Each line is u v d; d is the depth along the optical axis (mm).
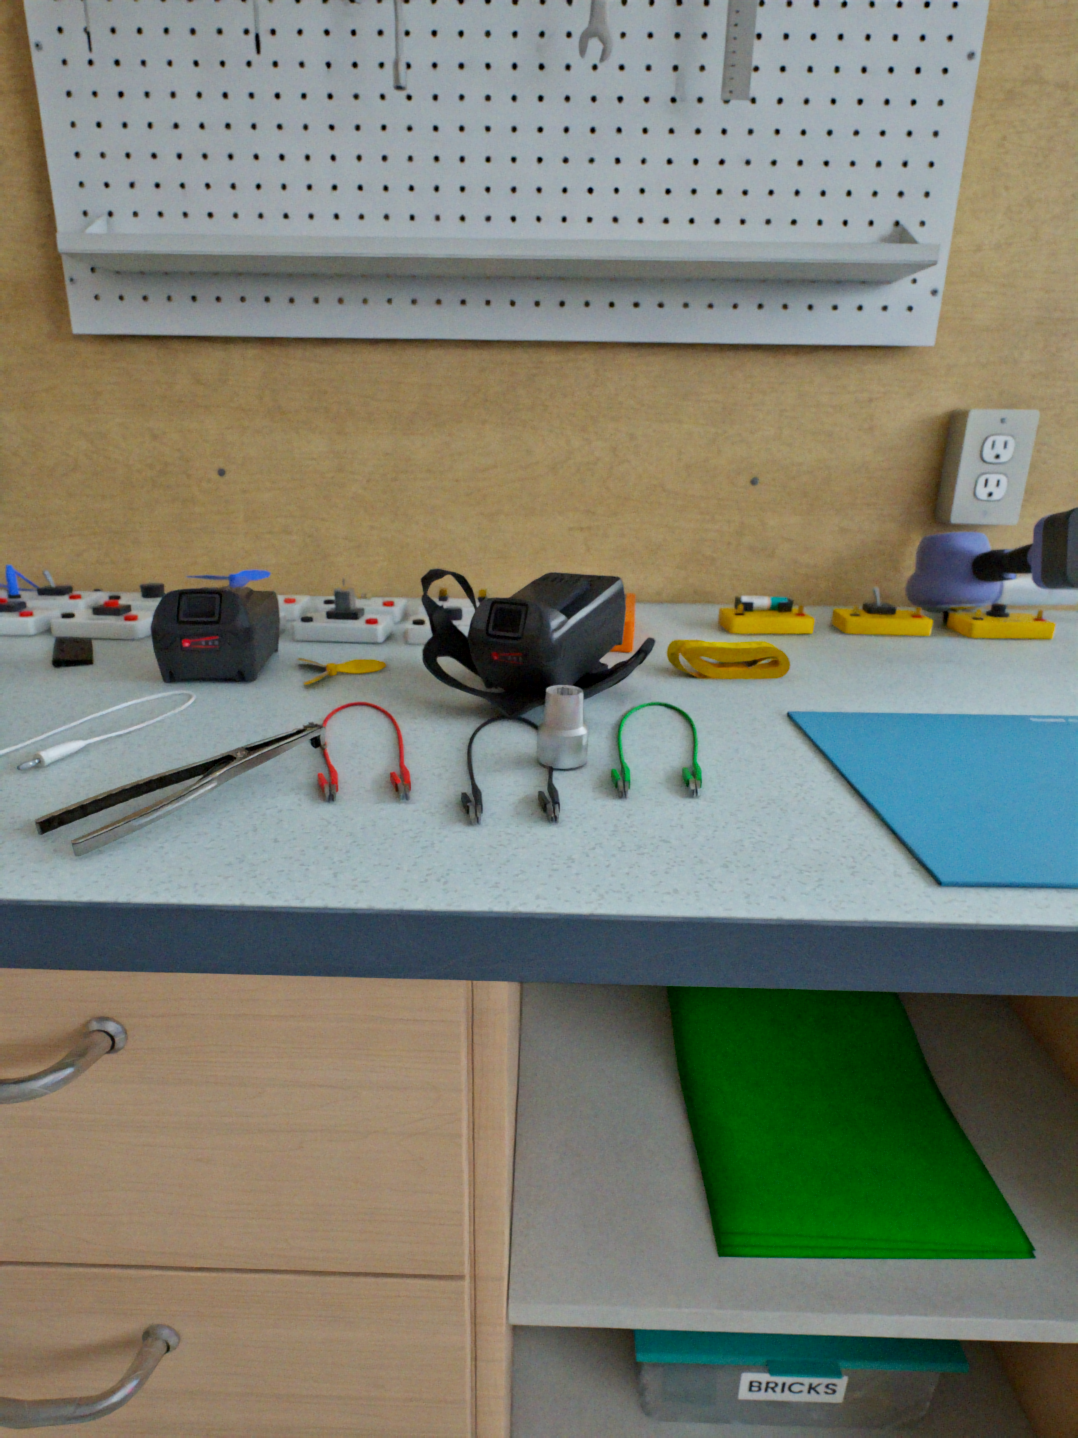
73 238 760
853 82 792
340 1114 416
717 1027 723
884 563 968
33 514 970
